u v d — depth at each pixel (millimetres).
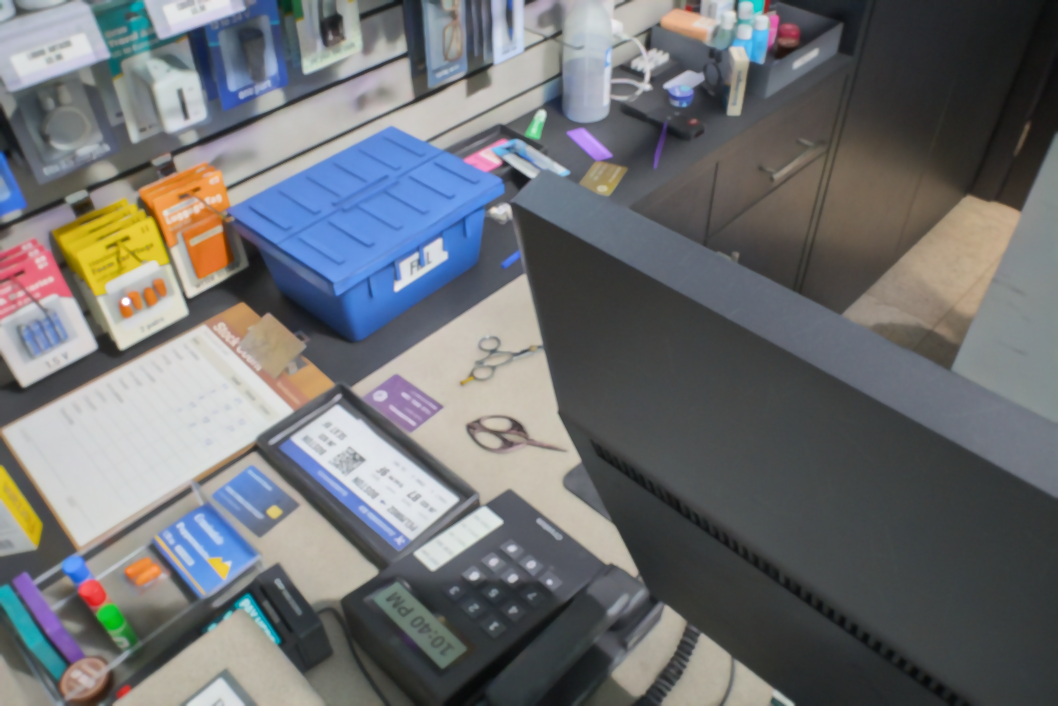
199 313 1135
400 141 1180
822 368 261
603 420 350
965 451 239
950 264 2612
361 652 783
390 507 889
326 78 1172
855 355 261
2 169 870
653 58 1614
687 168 1372
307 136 1195
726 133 1446
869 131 1901
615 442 350
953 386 248
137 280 1020
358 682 763
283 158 1183
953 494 248
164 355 1073
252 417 995
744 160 1521
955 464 243
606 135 1448
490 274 1184
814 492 285
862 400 256
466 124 1417
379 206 1073
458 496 900
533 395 1011
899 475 258
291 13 1046
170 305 1072
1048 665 250
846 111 1753
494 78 1410
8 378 1044
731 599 417
